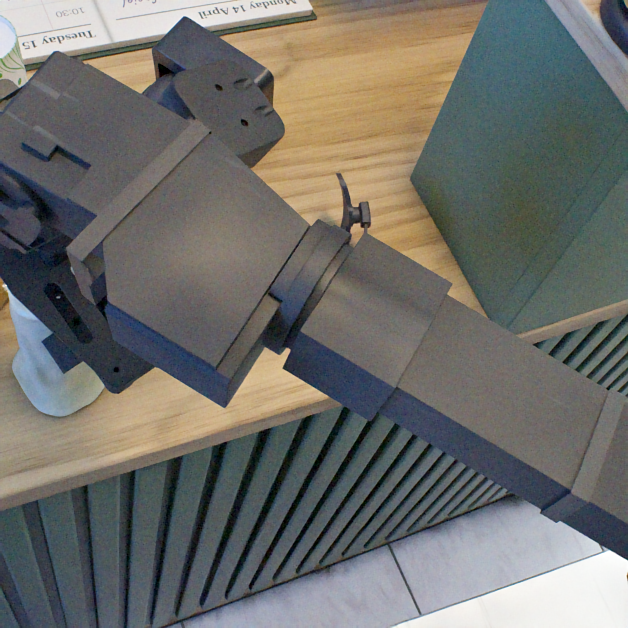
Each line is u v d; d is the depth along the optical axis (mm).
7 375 573
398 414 284
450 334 286
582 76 508
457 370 280
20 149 280
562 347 762
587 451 275
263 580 1124
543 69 538
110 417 572
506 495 1414
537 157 565
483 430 272
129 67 732
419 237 696
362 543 1173
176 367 280
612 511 268
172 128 286
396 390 274
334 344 271
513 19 551
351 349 272
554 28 519
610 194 514
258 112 413
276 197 282
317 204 694
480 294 669
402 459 872
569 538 1406
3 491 534
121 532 745
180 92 386
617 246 592
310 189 700
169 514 739
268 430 653
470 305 672
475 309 671
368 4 829
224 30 771
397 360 273
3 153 279
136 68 732
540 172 567
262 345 291
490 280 652
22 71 598
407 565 1334
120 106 286
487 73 591
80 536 712
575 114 522
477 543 1373
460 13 848
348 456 808
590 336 775
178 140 284
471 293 677
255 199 281
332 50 787
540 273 590
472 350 285
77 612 888
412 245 690
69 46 717
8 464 543
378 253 292
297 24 796
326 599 1285
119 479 608
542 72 539
